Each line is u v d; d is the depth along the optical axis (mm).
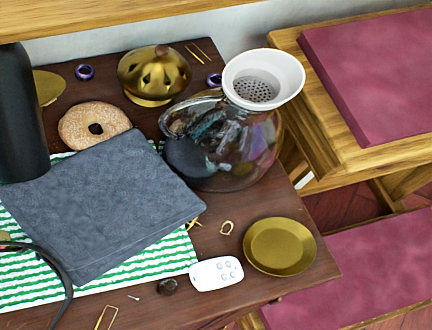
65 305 799
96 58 991
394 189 1802
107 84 976
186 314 854
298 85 745
